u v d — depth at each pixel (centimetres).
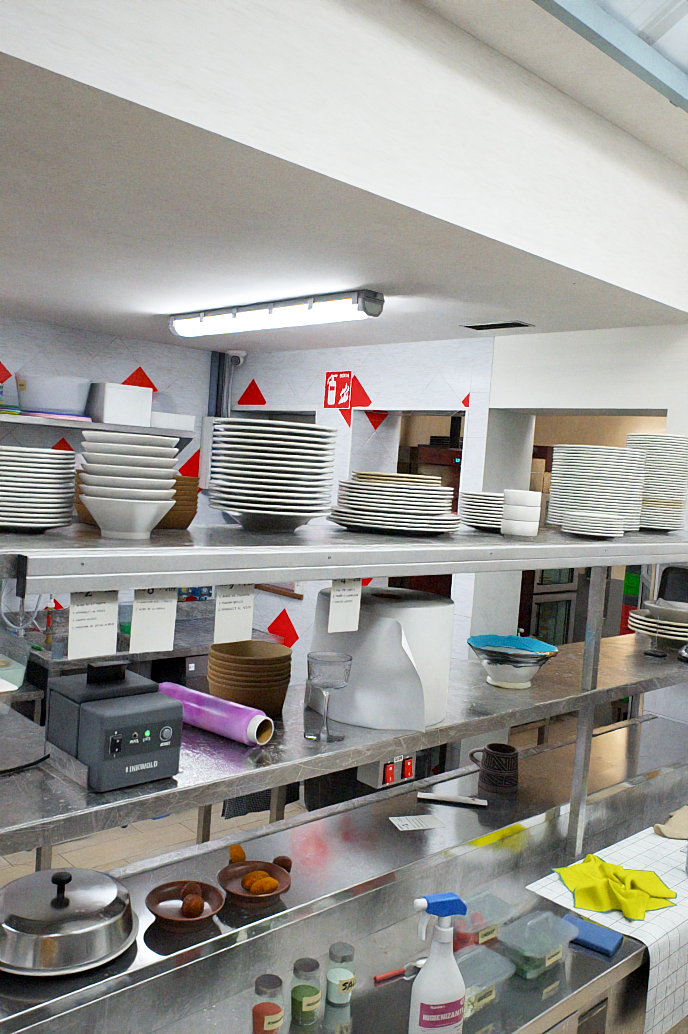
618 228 268.2
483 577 397.2
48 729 146.9
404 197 203.9
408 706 178.9
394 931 185.3
